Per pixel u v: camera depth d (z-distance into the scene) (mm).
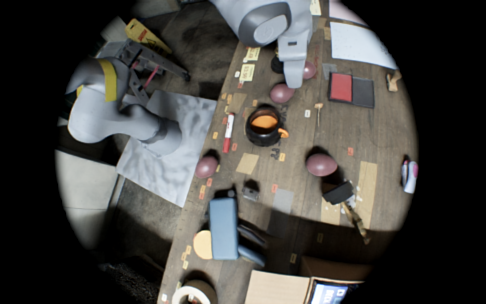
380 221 355
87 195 1202
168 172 656
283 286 251
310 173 431
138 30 1624
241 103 544
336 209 390
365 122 434
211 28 2038
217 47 1889
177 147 675
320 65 520
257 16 259
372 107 433
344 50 516
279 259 387
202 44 1971
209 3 2273
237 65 597
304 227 396
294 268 372
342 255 355
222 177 483
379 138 412
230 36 1902
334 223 382
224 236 394
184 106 738
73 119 323
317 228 388
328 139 446
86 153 1605
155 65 1617
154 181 659
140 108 491
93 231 1271
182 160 657
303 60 378
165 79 1928
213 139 528
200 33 2056
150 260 1288
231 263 408
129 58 1471
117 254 1407
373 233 351
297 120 482
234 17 283
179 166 652
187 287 369
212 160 453
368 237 301
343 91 461
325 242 374
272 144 455
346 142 431
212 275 409
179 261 438
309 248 379
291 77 405
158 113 763
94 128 354
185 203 486
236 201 438
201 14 2211
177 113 735
